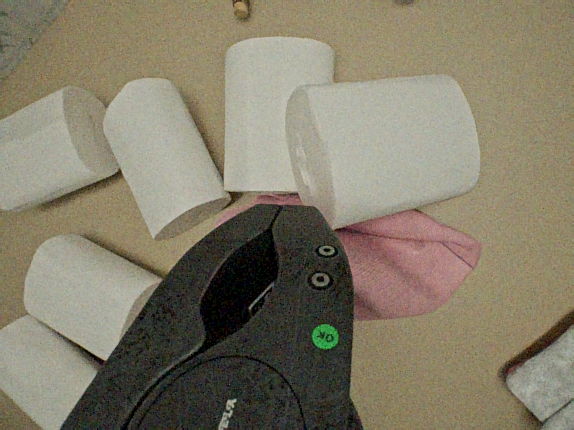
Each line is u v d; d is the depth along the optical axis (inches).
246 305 5.01
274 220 5.29
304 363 2.91
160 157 11.05
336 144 7.92
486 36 11.56
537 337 11.51
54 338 13.72
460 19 11.73
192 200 10.91
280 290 3.62
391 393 12.78
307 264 3.98
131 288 12.58
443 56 11.91
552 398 10.37
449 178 9.36
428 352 12.40
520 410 11.72
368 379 12.98
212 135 14.21
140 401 2.78
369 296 8.51
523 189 11.45
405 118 8.76
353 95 8.49
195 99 14.34
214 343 3.68
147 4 14.74
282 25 13.29
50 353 13.13
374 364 12.90
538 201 11.36
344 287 3.60
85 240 14.43
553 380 10.26
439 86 9.54
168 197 11.12
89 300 12.60
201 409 2.65
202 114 14.28
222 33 13.93
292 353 2.99
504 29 11.42
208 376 2.87
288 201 13.39
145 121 11.15
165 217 11.37
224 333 4.35
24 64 16.53
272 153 10.65
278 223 5.00
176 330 3.28
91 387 2.86
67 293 12.82
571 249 11.17
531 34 11.23
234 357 3.00
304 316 3.31
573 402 10.14
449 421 12.31
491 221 11.73
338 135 7.97
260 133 10.70
